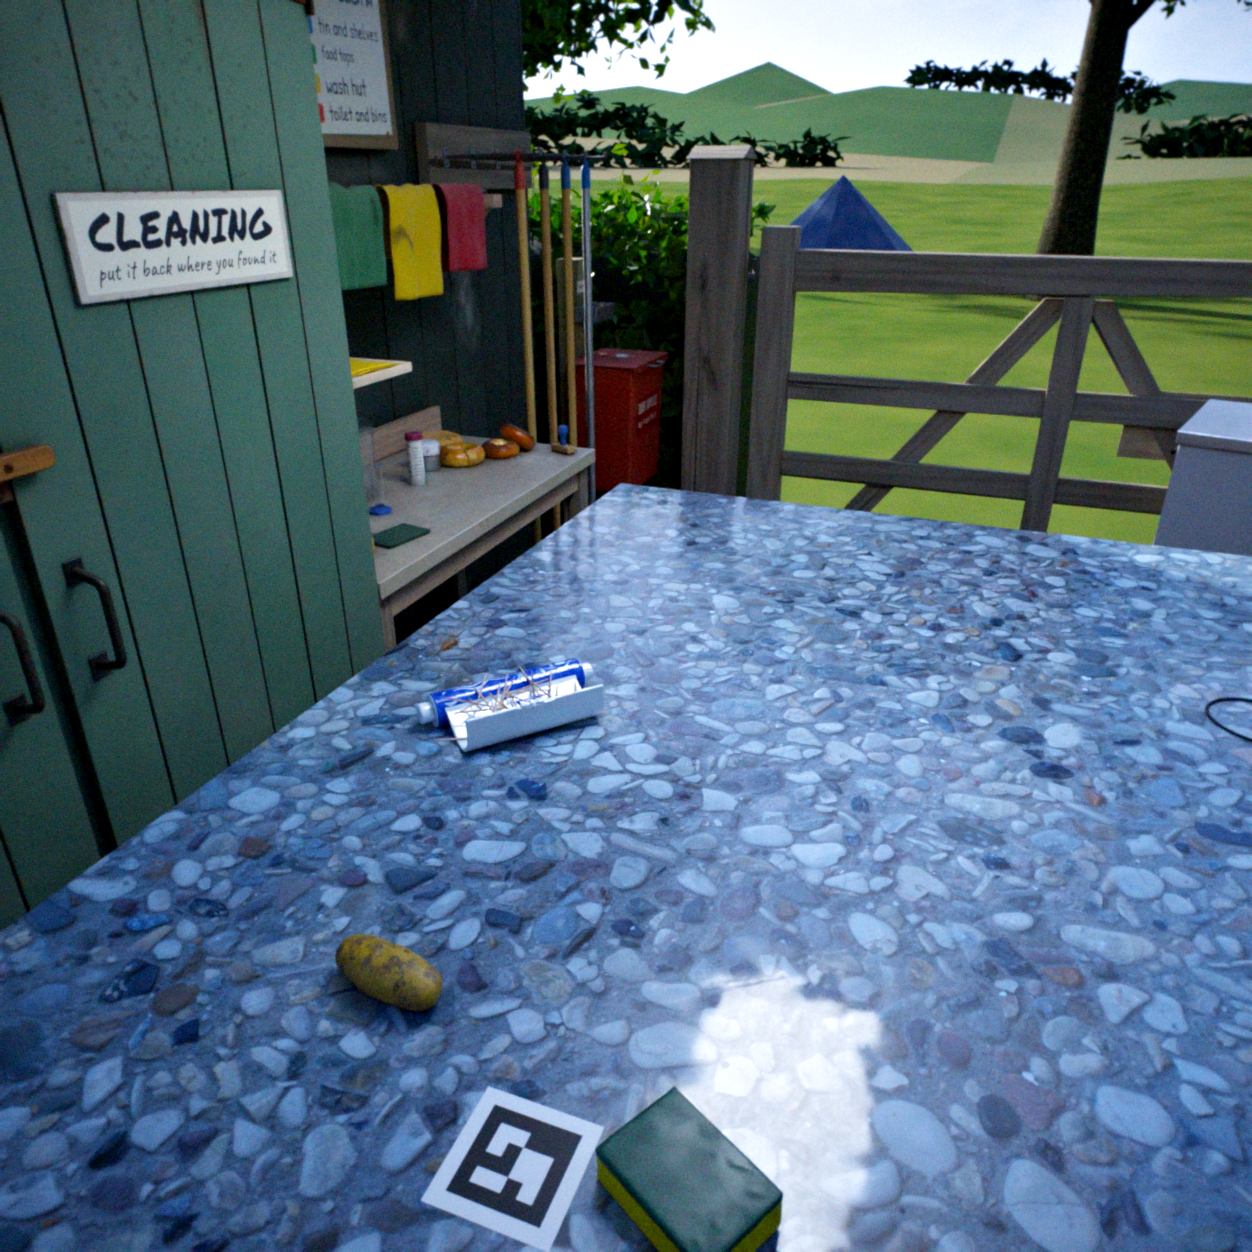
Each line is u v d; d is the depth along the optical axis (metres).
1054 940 0.807
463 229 2.018
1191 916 0.834
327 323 1.282
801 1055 0.700
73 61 0.887
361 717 1.138
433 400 2.420
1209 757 1.065
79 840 1.034
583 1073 0.686
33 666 0.903
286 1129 0.644
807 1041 0.712
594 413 2.980
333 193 1.634
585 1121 0.650
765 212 3.516
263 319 1.169
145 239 0.984
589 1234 0.581
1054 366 2.755
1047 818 0.962
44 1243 0.575
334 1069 0.688
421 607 2.523
